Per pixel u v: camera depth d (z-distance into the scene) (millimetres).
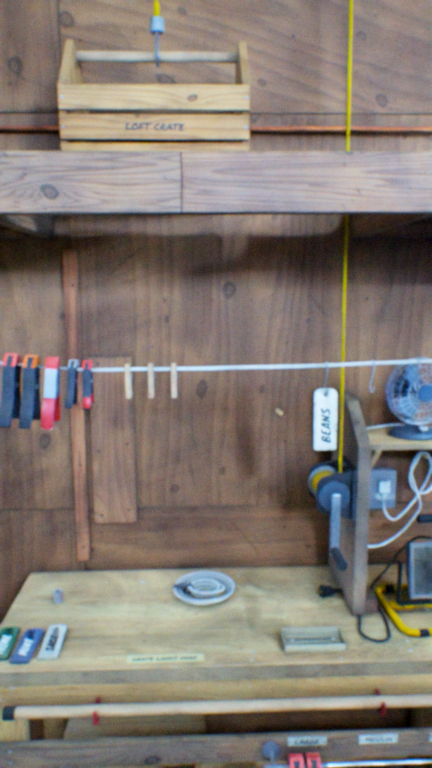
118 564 1887
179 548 1885
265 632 1542
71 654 1455
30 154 1101
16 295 1731
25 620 1605
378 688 1467
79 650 1471
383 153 1124
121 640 1511
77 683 1401
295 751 1489
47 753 1464
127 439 1808
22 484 1830
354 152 1122
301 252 1739
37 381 1240
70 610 1654
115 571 1879
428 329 1792
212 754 1482
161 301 1749
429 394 1661
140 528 1868
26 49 1619
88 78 1638
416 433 1684
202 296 1751
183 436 1822
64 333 1755
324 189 1131
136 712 1402
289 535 1890
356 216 1672
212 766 1990
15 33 1611
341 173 1127
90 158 1106
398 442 1655
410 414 1702
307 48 1645
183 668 1404
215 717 1993
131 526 1866
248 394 1807
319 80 1660
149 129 1305
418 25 1645
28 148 1663
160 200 1124
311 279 1754
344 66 1656
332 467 1671
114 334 1761
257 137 1680
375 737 1488
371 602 1623
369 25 1640
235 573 1861
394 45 1651
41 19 1608
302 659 1430
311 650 1456
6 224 1318
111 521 1851
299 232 1729
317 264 1747
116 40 1624
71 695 1440
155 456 1830
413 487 1838
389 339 1793
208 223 1716
